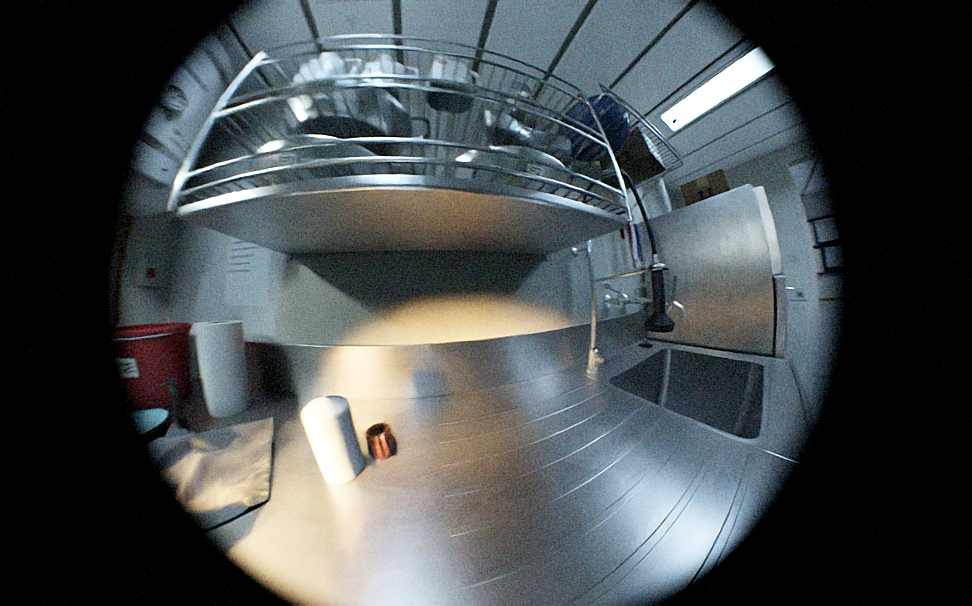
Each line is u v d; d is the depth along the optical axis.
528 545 0.083
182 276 0.212
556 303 0.557
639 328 0.675
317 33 0.191
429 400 0.402
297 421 0.233
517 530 0.101
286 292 0.349
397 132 0.262
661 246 0.621
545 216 0.262
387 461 0.199
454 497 0.149
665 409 0.227
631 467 0.144
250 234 0.192
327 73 0.200
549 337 0.525
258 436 0.154
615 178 0.630
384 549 0.072
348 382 0.367
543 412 0.329
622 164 0.554
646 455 0.152
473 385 0.452
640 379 0.465
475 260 0.495
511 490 0.157
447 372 0.438
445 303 0.465
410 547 0.080
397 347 0.411
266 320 0.323
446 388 0.433
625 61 0.301
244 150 0.296
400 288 0.438
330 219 0.216
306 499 0.098
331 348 0.364
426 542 0.088
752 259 0.258
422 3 0.194
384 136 0.265
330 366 0.358
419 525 0.107
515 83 0.340
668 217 0.568
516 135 0.290
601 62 0.337
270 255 0.337
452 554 0.077
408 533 0.095
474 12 0.233
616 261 0.668
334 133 0.228
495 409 0.361
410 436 0.266
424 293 0.453
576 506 0.116
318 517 0.083
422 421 0.315
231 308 0.285
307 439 0.198
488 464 0.206
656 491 0.095
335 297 0.390
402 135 0.306
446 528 0.106
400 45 0.319
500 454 0.226
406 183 0.173
